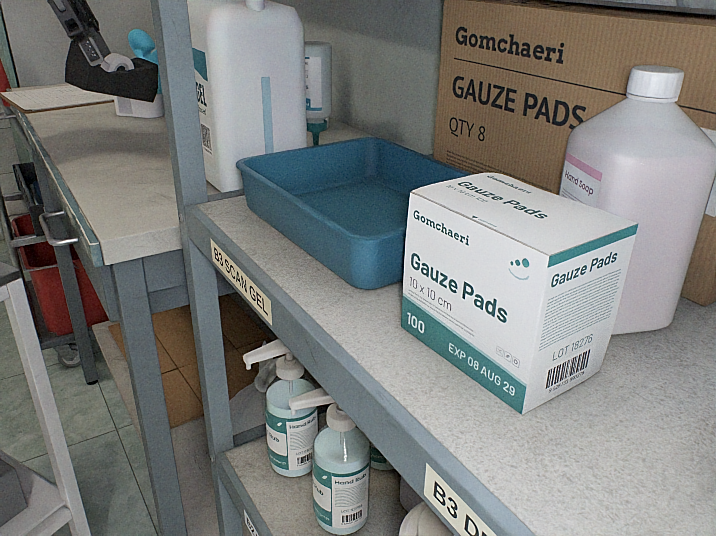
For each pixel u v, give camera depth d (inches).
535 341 14.52
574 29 21.91
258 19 29.31
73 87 57.49
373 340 18.44
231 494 33.50
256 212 26.52
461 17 26.29
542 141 24.35
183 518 38.15
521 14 23.65
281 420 31.21
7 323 83.90
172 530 38.06
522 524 12.54
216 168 32.18
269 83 30.67
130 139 42.93
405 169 28.73
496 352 15.73
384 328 19.03
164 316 70.56
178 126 26.29
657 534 12.41
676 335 18.85
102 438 64.54
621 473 13.84
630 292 18.02
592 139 17.89
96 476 59.91
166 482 36.30
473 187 17.28
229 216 26.80
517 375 15.28
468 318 16.30
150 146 41.48
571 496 13.25
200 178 27.74
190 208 27.47
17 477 44.39
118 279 29.76
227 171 31.65
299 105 32.06
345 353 17.77
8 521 44.75
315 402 26.68
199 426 55.02
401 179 29.12
